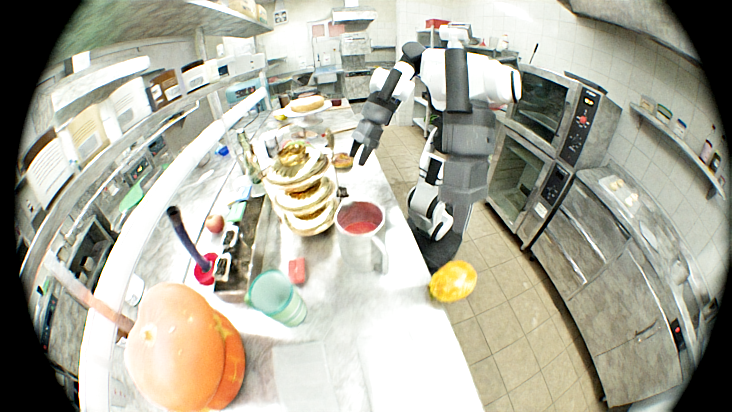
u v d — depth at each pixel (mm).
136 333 132
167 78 327
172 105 299
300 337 350
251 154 413
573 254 914
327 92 5017
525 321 1047
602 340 552
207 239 537
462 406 234
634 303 391
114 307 152
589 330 685
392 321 378
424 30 2079
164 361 125
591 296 731
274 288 375
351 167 796
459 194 281
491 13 1478
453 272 359
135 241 274
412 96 3103
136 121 227
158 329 155
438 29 1916
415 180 2243
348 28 3892
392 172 2367
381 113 529
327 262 487
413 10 2071
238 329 346
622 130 680
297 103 1069
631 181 685
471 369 892
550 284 1210
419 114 3358
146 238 317
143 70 1130
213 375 165
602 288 653
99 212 787
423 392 267
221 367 186
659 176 413
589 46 647
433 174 997
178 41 2133
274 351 322
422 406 246
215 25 522
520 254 1462
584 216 818
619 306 496
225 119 833
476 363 914
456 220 342
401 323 374
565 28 765
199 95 412
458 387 265
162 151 1900
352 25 3851
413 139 3037
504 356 907
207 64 521
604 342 530
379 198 655
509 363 864
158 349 133
